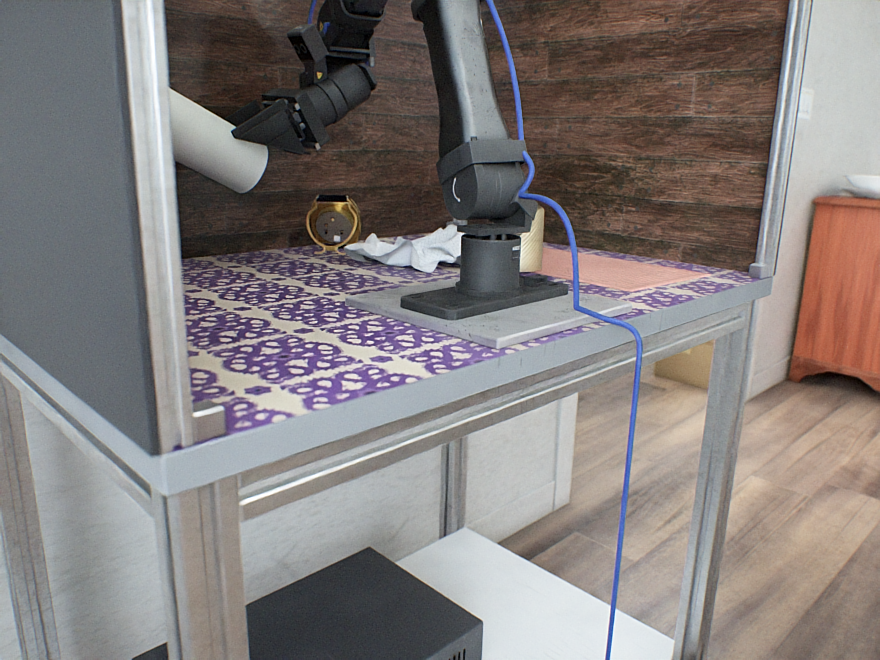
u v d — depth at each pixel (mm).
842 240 2930
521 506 1893
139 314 358
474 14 709
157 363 370
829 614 1581
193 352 564
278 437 434
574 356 648
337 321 669
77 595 1093
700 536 1055
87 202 383
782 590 1667
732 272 972
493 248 684
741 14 925
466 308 650
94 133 359
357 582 1086
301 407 454
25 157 457
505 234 701
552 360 624
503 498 1849
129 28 326
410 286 787
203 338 604
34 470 1011
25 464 851
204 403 409
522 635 1162
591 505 2052
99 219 374
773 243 930
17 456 843
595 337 666
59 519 1050
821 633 1518
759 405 2869
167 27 910
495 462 1792
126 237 350
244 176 873
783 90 886
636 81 1050
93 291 401
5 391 820
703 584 1055
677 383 3116
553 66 1151
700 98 984
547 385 659
